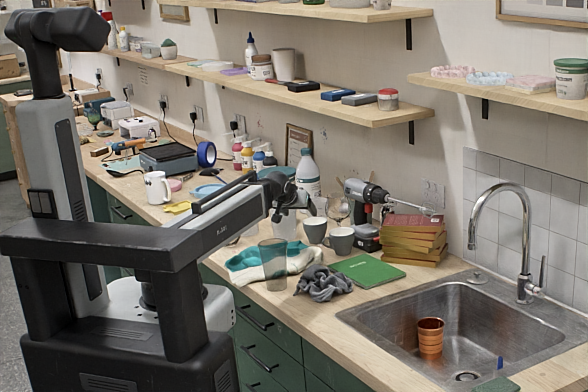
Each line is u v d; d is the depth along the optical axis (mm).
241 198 1984
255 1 2769
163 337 1527
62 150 1595
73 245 1493
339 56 2740
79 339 1635
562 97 1789
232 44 3422
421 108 2406
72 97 5457
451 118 2336
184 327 1512
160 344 1602
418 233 2393
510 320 2179
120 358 1582
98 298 1768
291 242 2637
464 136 2311
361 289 2304
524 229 2089
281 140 3286
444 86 2039
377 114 2350
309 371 2263
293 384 2387
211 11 3509
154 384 1581
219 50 3552
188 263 1499
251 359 2632
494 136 2204
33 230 1559
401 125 2555
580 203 1996
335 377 2130
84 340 1630
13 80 6653
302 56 2950
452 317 2359
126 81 4825
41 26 1501
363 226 2569
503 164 2195
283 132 3251
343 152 2902
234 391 1670
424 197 2547
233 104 3585
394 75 2507
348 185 2531
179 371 1544
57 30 1500
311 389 2286
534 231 2169
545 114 2017
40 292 1603
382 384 1838
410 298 2255
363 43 2597
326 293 2231
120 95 5008
